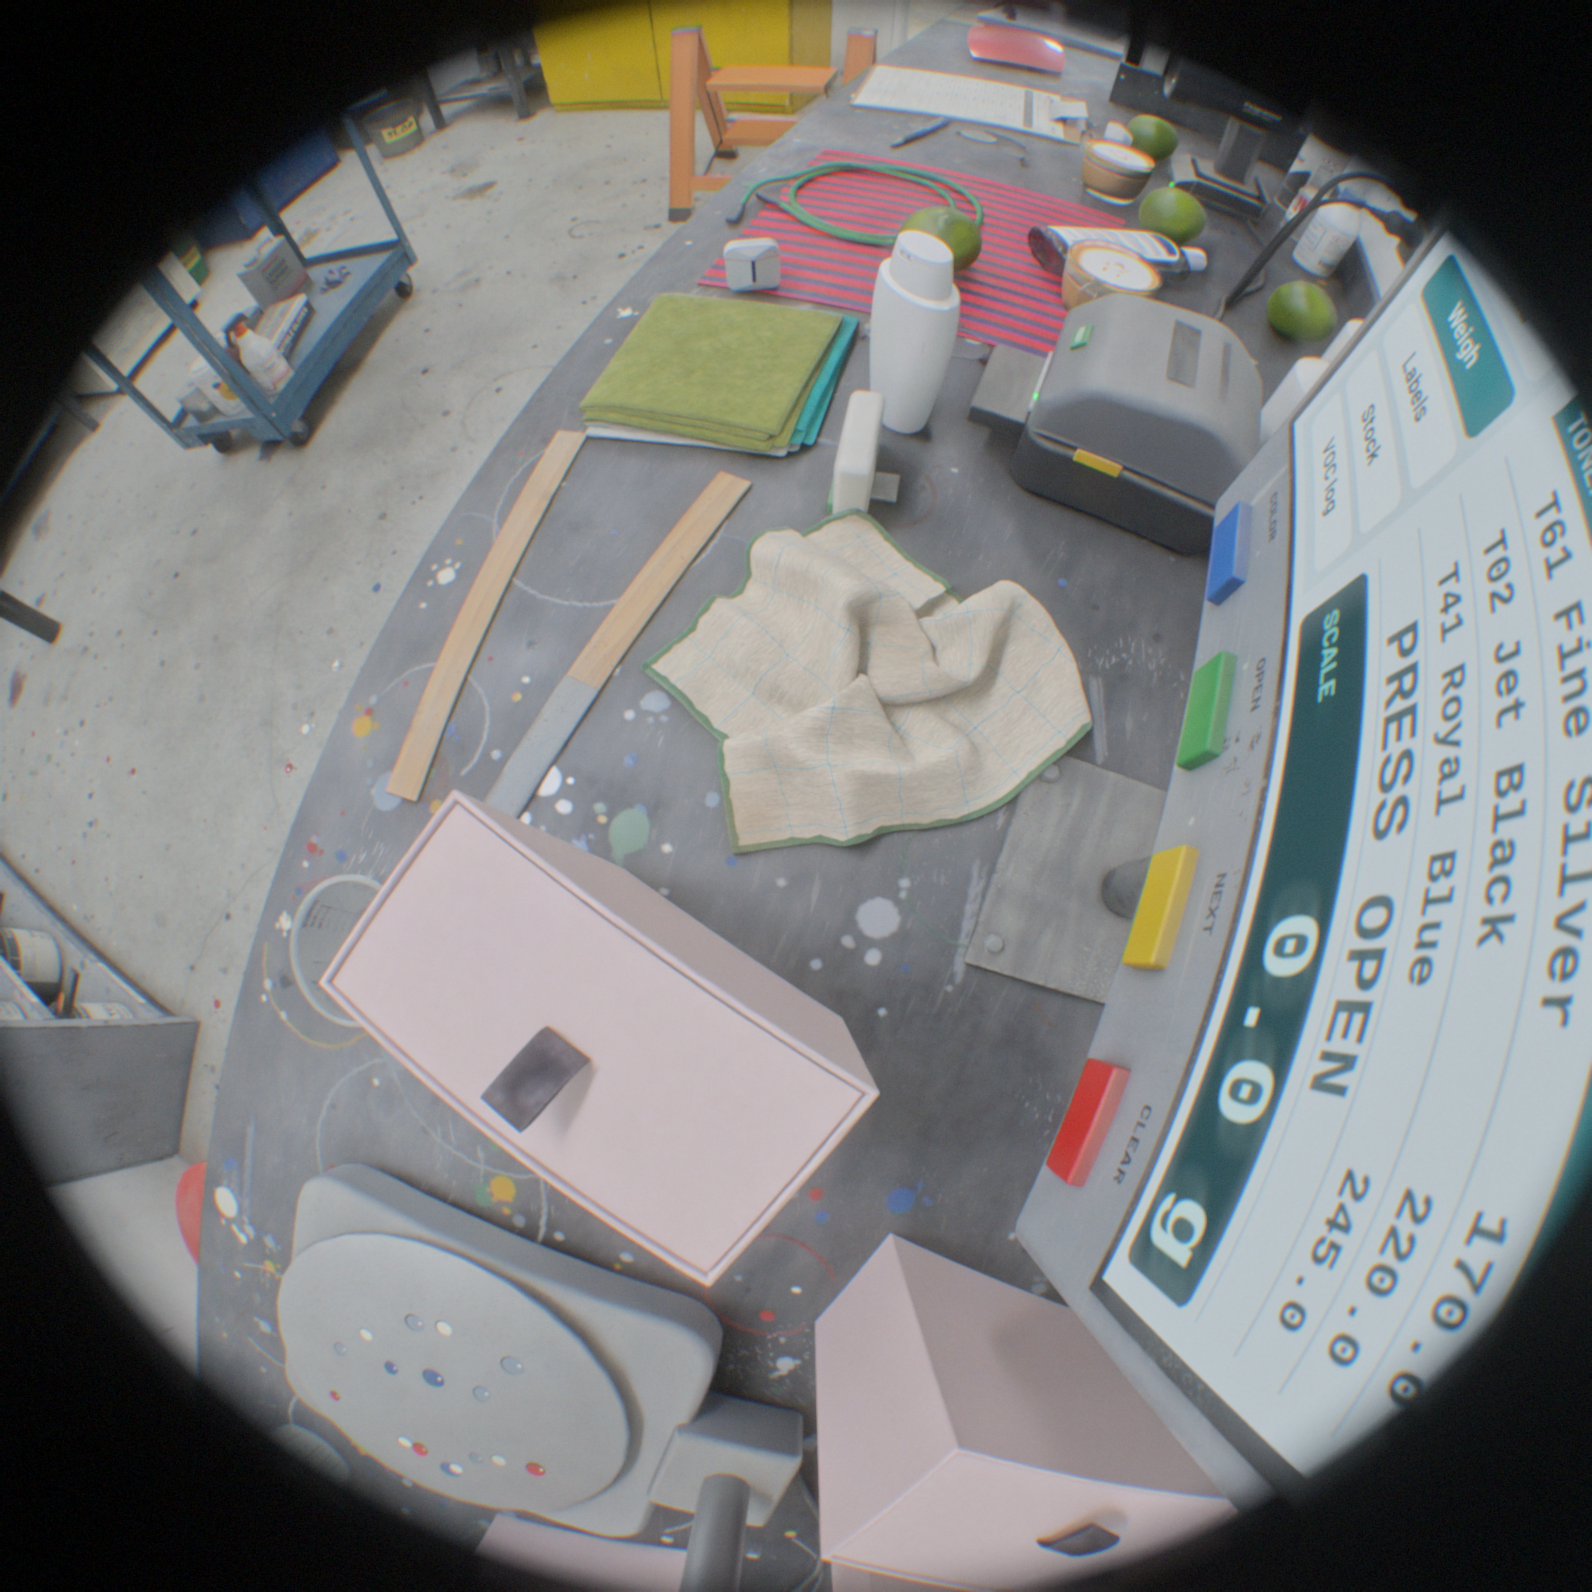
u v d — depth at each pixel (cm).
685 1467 28.6
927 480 48.7
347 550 147.0
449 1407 28.6
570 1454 28.2
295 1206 37.5
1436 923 10.7
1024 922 42.0
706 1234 18.6
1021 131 62.3
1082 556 47.7
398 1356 29.3
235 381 114.4
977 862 43.3
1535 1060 7.0
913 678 42.2
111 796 133.9
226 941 127.7
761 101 186.6
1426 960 10.6
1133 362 36.3
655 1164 19.0
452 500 149.4
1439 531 12.9
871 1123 40.1
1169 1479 16.7
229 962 126.8
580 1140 19.1
